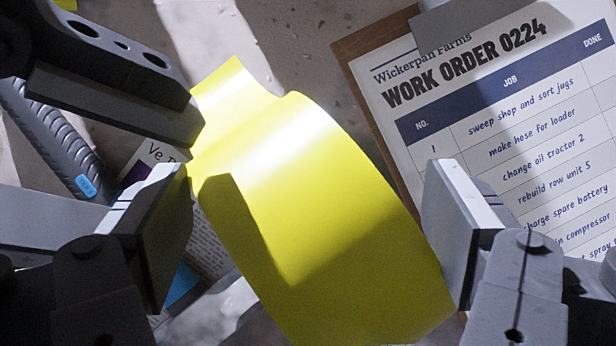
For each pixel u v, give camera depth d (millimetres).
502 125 351
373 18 347
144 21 340
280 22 344
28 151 342
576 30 349
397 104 347
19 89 312
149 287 96
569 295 78
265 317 356
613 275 76
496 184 354
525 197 355
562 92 352
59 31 83
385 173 354
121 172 344
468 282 96
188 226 125
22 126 313
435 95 348
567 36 349
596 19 350
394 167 351
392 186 355
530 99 351
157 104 99
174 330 316
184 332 317
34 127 312
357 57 345
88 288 73
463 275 95
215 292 317
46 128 313
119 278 76
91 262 80
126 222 93
